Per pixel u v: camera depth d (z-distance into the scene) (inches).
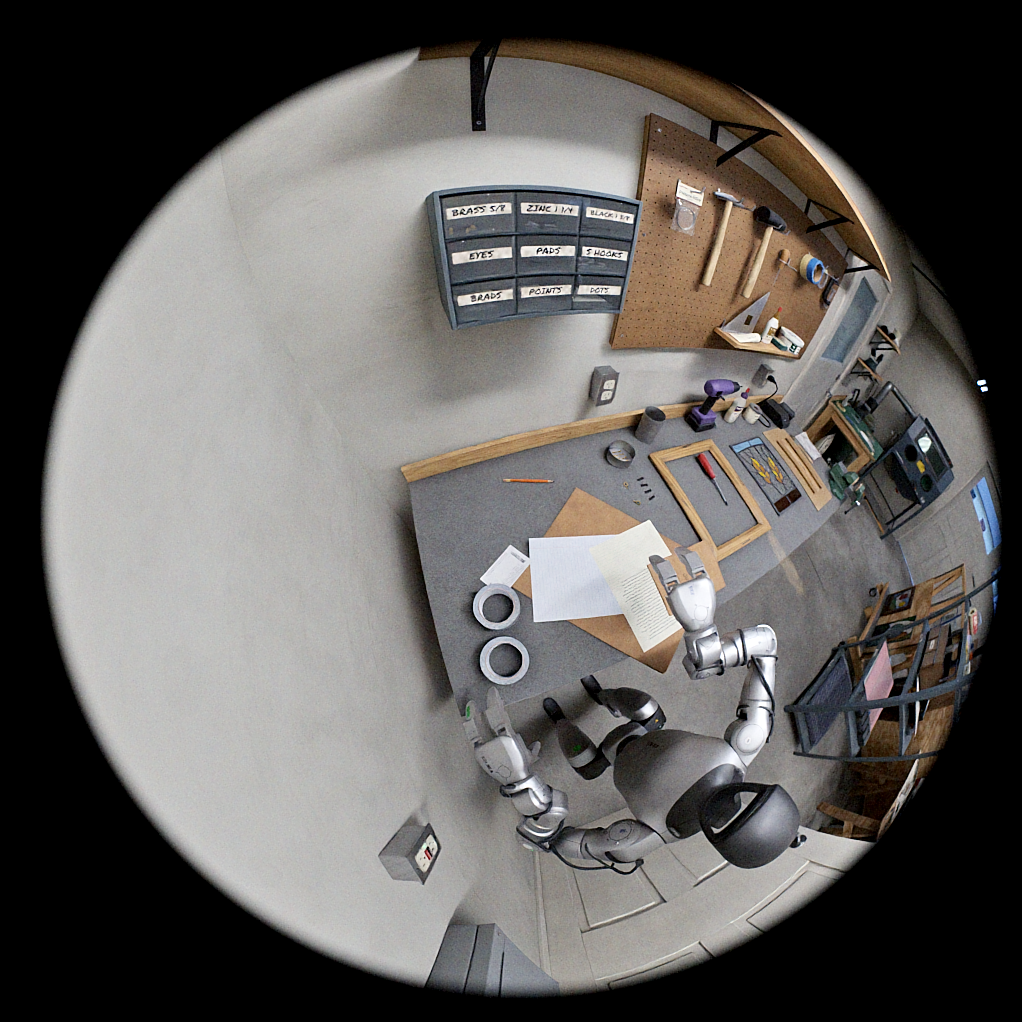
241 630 7.39
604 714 47.53
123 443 2.41
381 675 18.44
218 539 7.44
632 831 9.39
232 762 3.61
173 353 4.14
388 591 26.67
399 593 29.74
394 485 33.46
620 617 24.65
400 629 26.19
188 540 5.68
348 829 6.21
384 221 10.18
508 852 19.65
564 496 31.13
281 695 8.07
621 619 24.56
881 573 55.23
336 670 13.23
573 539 28.22
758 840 3.36
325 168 4.77
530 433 32.53
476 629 24.42
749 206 9.55
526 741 45.23
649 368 29.59
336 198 7.19
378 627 21.43
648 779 12.77
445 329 19.35
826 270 12.93
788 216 8.69
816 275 13.90
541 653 23.40
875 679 22.68
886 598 41.78
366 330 16.76
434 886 6.86
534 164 8.86
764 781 32.67
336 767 8.68
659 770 12.96
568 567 27.08
